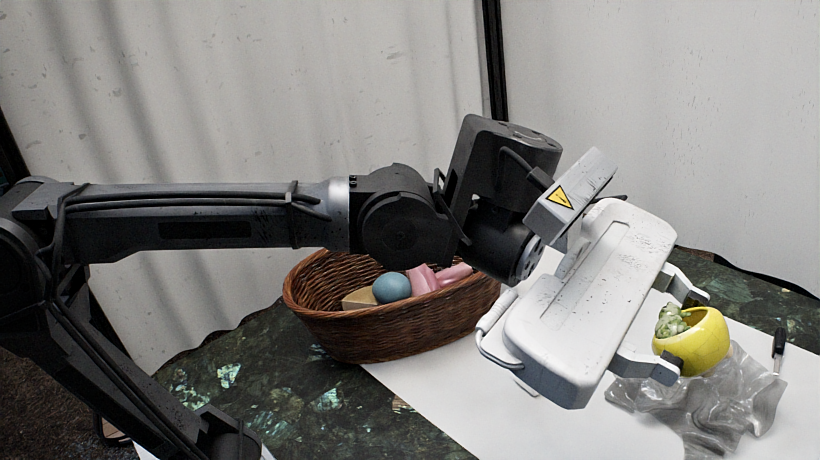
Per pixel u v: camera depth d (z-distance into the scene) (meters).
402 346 0.805
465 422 0.717
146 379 0.384
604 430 0.699
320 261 0.869
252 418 0.724
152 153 0.703
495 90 1.171
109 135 0.643
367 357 0.802
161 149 0.703
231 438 0.462
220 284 0.860
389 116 1.024
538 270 1.031
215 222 0.312
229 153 0.805
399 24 0.953
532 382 0.342
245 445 0.467
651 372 0.360
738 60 0.838
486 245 0.391
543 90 1.154
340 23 0.867
